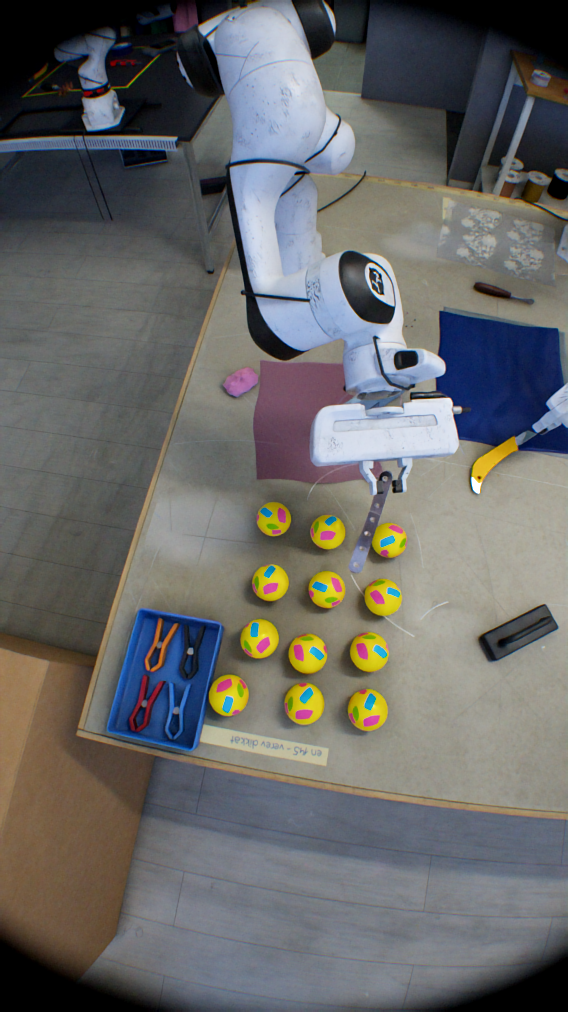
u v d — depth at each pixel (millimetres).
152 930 1316
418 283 1123
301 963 1284
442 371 582
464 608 828
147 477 1914
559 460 941
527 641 784
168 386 2083
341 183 1277
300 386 1004
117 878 1275
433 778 724
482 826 1442
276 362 1028
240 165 501
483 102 2127
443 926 1323
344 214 1221
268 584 779
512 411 983
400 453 601
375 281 518
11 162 2476
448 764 731
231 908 1350
